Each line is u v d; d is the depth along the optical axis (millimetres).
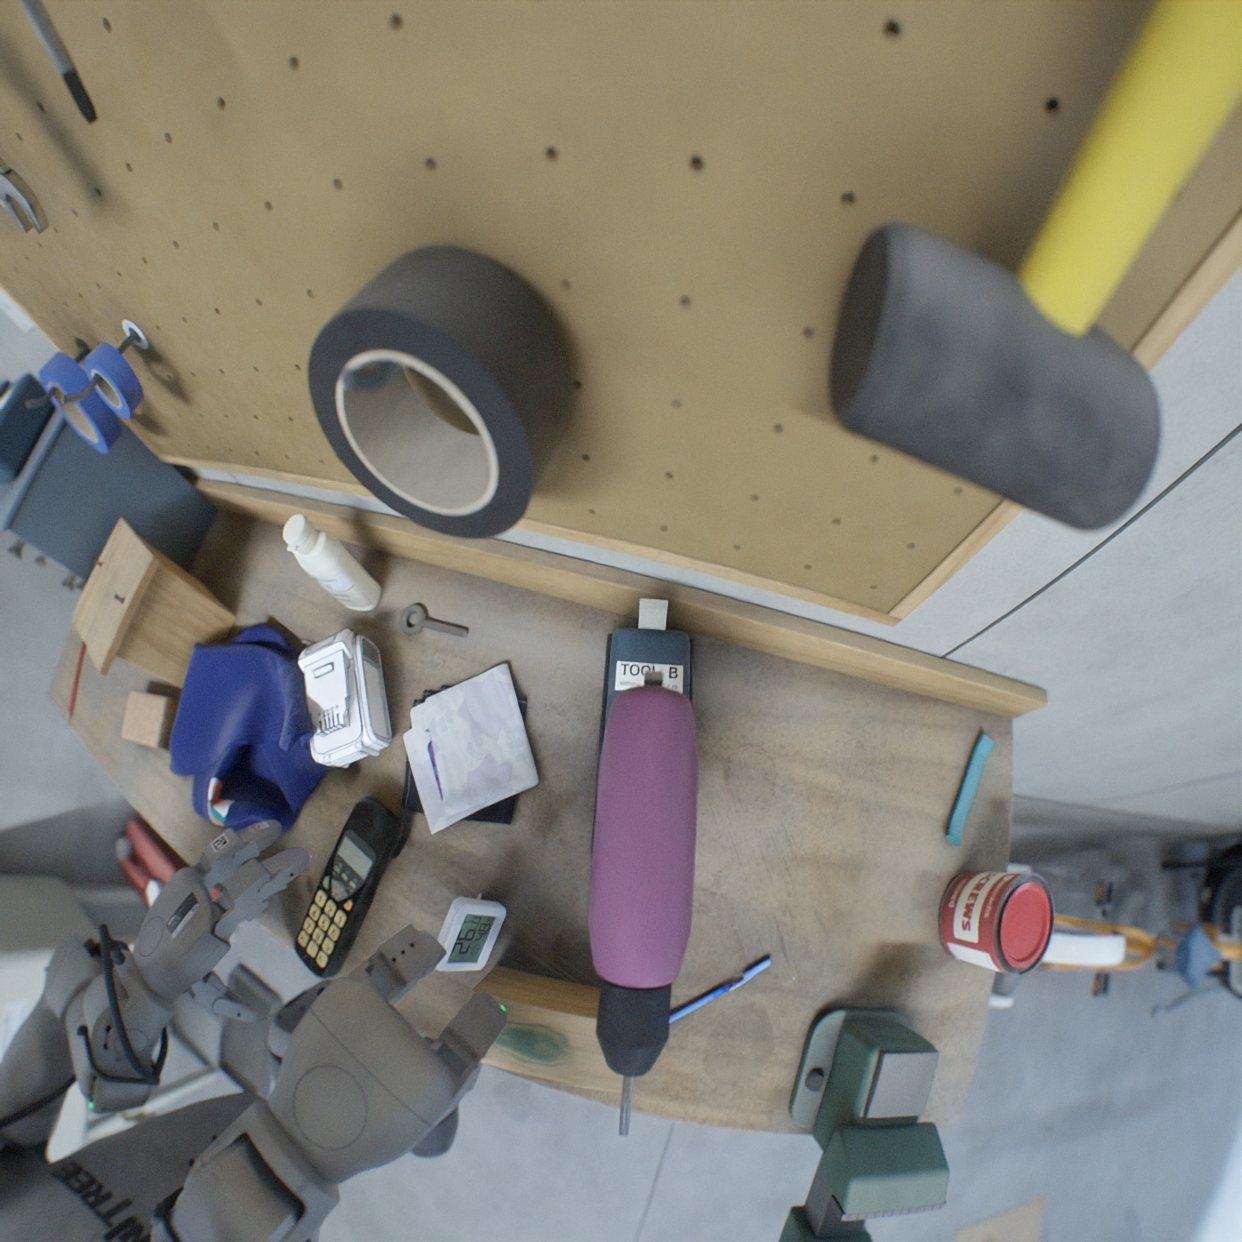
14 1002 295
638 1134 876
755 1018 334
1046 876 1026
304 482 380
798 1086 297
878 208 106
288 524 359
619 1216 773
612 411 226
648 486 272
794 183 110
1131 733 377
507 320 148
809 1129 287
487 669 454
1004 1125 739
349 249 162
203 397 286
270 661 429
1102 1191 529
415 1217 740
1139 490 74
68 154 85
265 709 427
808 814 397
